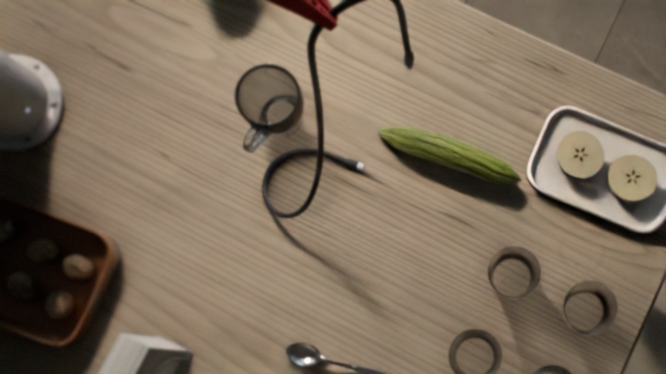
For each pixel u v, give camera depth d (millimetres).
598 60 1936
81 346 1066
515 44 1125
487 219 1092
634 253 1087
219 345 1067
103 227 1087
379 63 1120
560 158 1075
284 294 1077
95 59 1117
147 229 1087
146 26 1124
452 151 1064
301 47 1122
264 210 1092
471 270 1083
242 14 1128
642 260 1086
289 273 1081
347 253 1085
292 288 1078
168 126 1106
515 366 1066
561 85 1118
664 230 1092
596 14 1952
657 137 1109
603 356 1069
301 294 1077
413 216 1092
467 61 1121
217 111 1109
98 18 1125
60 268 1074
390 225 1090
